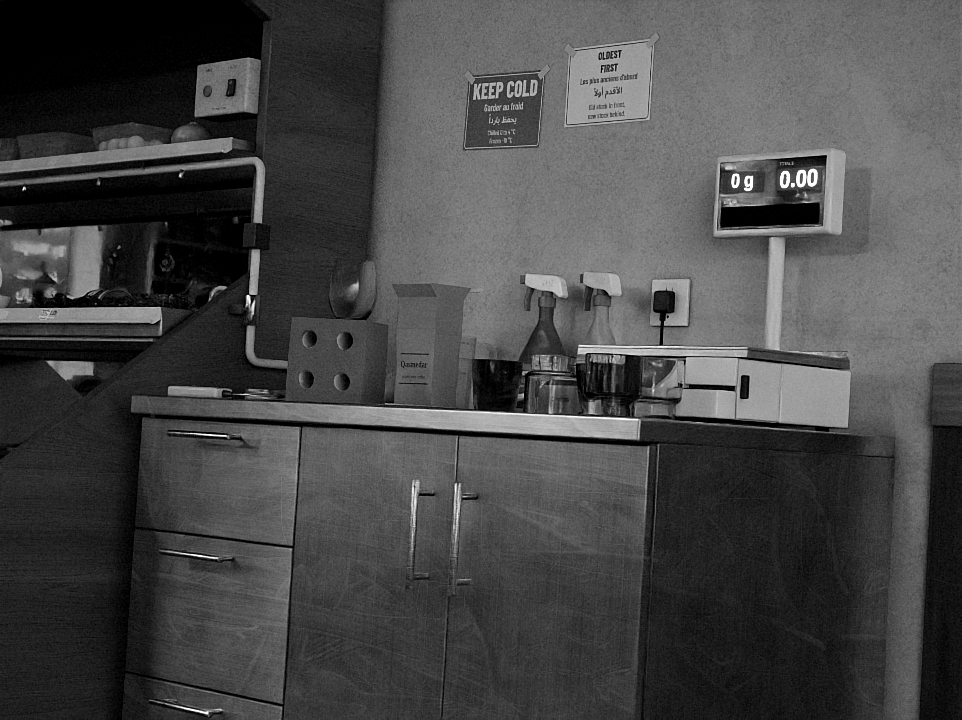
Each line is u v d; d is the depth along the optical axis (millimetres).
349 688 3091
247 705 3266
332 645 3127
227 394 3432
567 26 3708
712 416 2853
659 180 3520
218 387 3444
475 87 3871
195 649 3376
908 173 3153
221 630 3330
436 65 3957
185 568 3413
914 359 3120
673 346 2998
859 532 3061
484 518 2908
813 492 2971
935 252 3107
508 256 3774
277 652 3221
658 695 2714
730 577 2827
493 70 3840
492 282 3800
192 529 3407
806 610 2962
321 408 3149
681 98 3497
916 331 3121
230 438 3295
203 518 3387
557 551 2800
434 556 2977
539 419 2809
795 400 2986
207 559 3300
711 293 3418
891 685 3107
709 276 3424
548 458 2825
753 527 2865
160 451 3489
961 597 3020
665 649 2724
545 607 2809
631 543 2704
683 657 2752
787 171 3194
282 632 3216
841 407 3074
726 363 2890
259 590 3266
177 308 3930
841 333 3221
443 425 2948
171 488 3458
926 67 3143
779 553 2911
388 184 4033
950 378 3051
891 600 3118
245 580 3294
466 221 3863
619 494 2726
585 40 3672
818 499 2981
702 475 2778
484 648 2889
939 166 3113
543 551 2819
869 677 3085
